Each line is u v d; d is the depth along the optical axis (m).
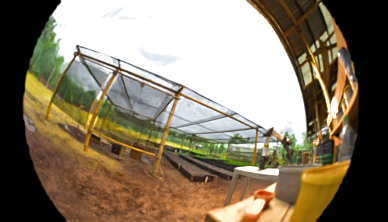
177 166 3.077
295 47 1.047
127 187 0.980
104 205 0.404
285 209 0.073
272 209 0.096
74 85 1.244
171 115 2.303
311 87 1.575
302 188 0.056
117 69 1.897
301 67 1.315
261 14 0.822
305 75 1.411
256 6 0.740
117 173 1.235
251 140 6.572
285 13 0.643
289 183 0.128
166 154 4.601
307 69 1.264
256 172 0.625
